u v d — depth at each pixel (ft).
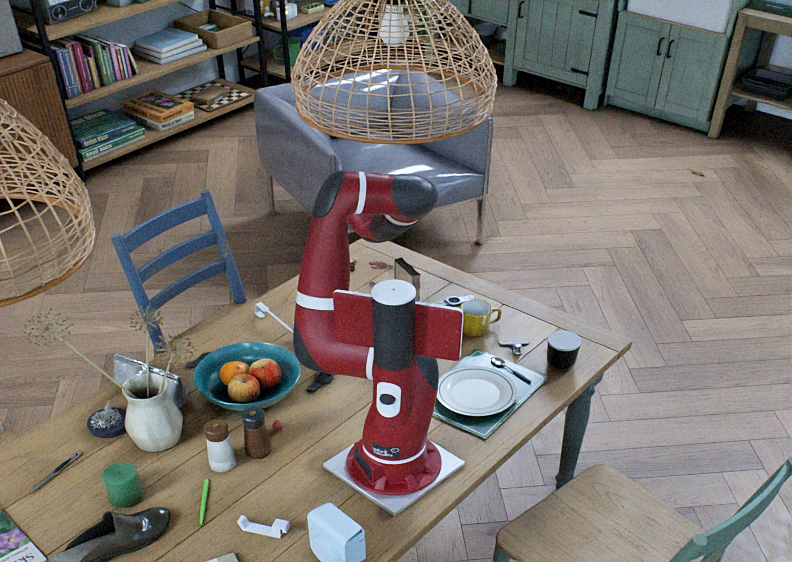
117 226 14.379
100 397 8.082
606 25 16.774
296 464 7.504
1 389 11.425
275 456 7.568
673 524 8.208
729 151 16.685
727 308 12.988
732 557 9.613
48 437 7.692
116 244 9.157
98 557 6.632
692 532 8.141
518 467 10.552
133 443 7.656
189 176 15.639
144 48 15.890
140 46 15.929
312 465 7.498
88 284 13.172
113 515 6.612
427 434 7.799
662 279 13.514
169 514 7.000
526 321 9.033
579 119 17.600
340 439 7.733
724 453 10.782
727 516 10.042
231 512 7.102
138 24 16.352
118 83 15.179
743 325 12.690
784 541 9.788
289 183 13.293
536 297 13.114
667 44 16.558
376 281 9.514
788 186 15.725
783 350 12.282
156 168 15.835
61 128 14.197
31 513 7.061
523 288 13.279
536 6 17.384
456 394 8.141
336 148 13.457
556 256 13.937
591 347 8.737
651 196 15.383
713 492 10.308
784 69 17.035
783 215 14.980
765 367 12.003
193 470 7.432
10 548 6.778
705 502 10.192
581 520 8.225
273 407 8.021
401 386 6.680
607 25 16.802
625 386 11.667
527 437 7.839
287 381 8.147
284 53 17.440
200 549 6.824
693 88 16.740
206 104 17.085
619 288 13.319
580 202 15.190
